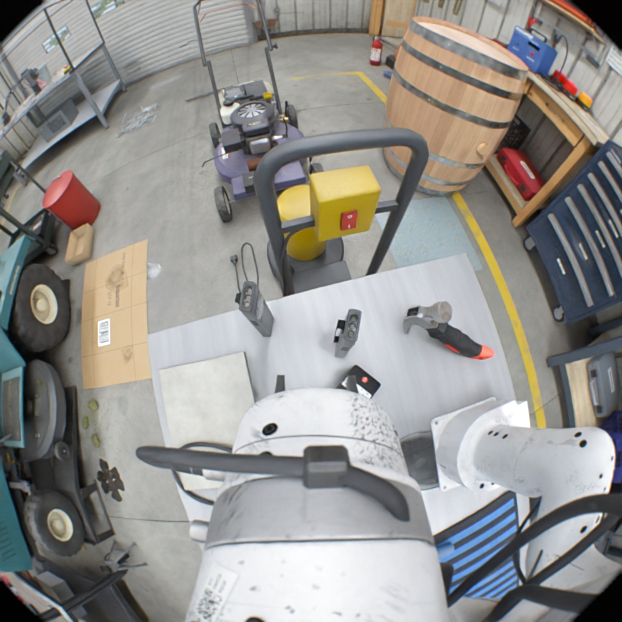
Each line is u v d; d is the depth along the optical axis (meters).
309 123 1.655
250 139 1.162
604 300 0.768
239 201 1.460
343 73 1.909
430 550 0.050
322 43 2.203
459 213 1.414
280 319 0.432
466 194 1.458
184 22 1.660
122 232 1.446
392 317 0.428
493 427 0.292
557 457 0.146
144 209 1.487
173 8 1.397
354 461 0.083
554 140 1.031
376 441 0.095
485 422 0.305
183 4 1.394
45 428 0.830
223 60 2.132
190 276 1.337
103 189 1.585
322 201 0.379
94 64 1.596
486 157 1.076
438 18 1.241
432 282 0.443
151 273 1.352
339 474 0.060
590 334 1.147
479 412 0.325
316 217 0.435
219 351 0.420
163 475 1.056
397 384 0.399
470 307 0.429
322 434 0.094
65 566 0.746
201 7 1.528
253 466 0.063
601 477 0.094
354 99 1.754
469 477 0.284
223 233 1.402
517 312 1.236
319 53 2.085
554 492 0.130
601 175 0.581
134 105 1.964
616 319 0.897
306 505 0.057
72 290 1.350
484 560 0.285
